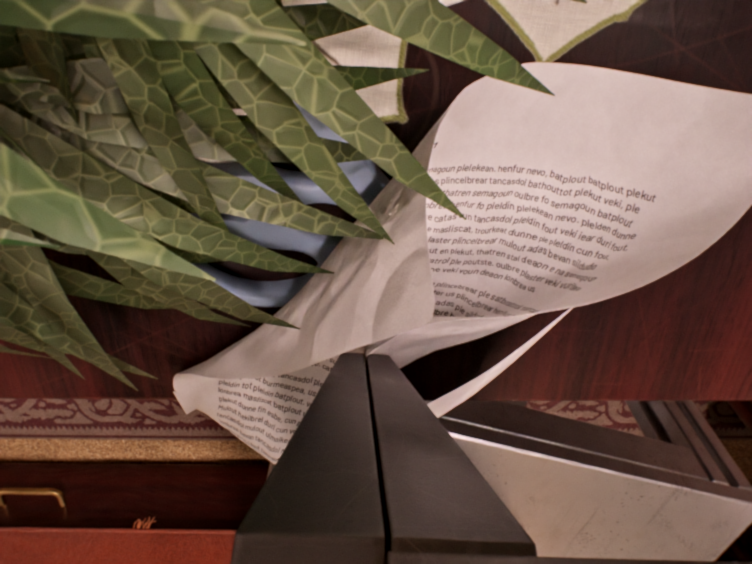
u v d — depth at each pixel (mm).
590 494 430
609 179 217
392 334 143
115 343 271
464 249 232
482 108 190
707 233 186
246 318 163
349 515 78
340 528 75
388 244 152
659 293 259
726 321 267
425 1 98
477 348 274
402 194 155
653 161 209
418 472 93
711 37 205
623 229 215
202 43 100
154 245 54
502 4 199
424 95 215
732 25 203
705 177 199
